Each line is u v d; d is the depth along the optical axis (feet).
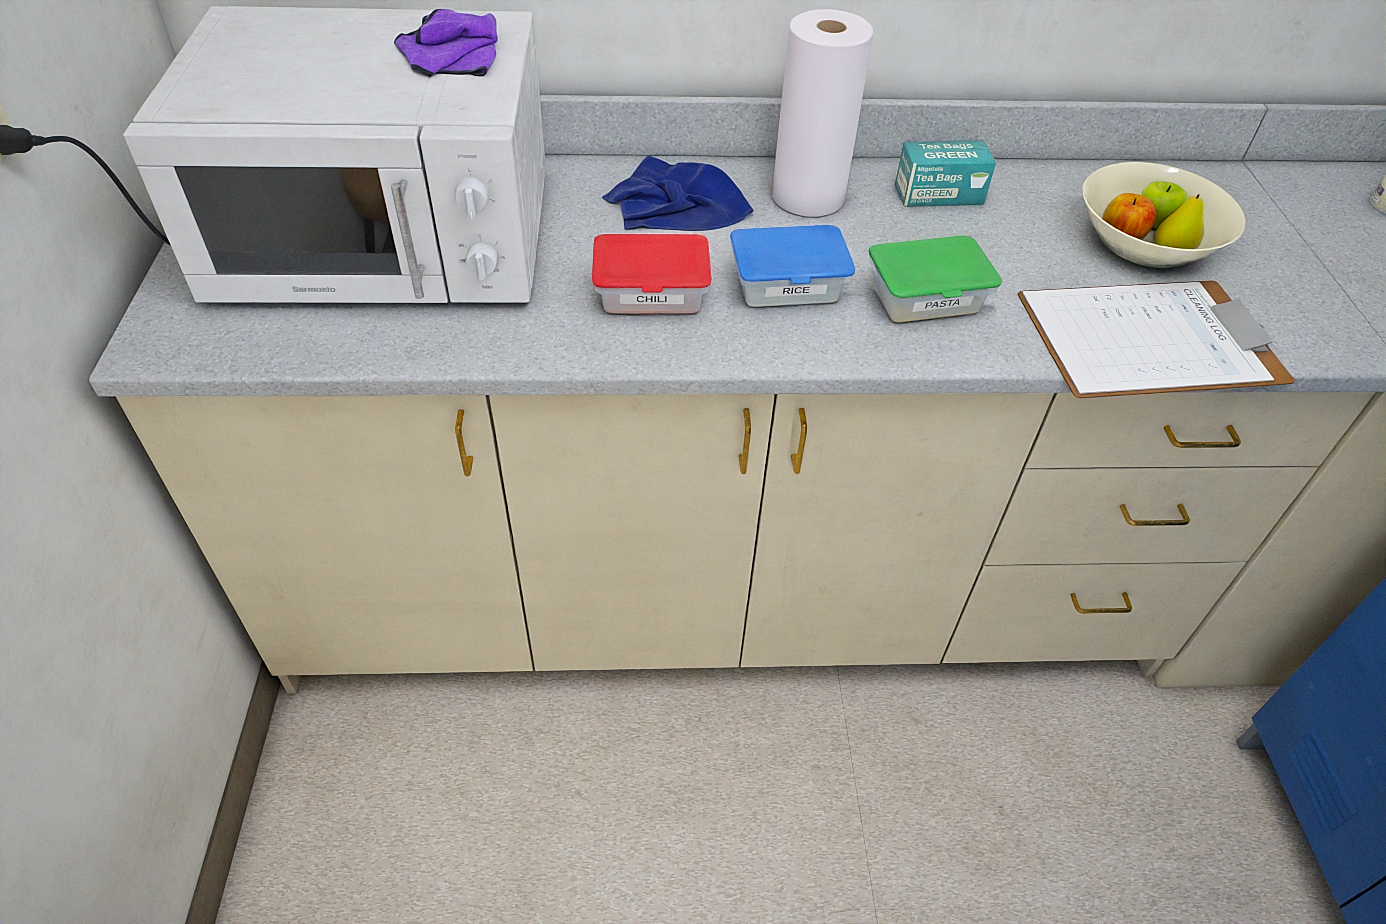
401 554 5.248
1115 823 6.002
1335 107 5.454
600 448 4.695
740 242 4.582
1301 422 4.760
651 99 5.251
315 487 4.820
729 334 4.465
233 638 5.760
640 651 6.075
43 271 3.955
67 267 4.120
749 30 5.122
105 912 4.376
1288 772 5.793
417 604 5.600
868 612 5.852
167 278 4.600
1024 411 4.624
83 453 4.229
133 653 4.631
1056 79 5.392
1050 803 6.074
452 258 4.292
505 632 5.854
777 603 5.742
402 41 4.322
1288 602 5.916
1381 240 5.160
